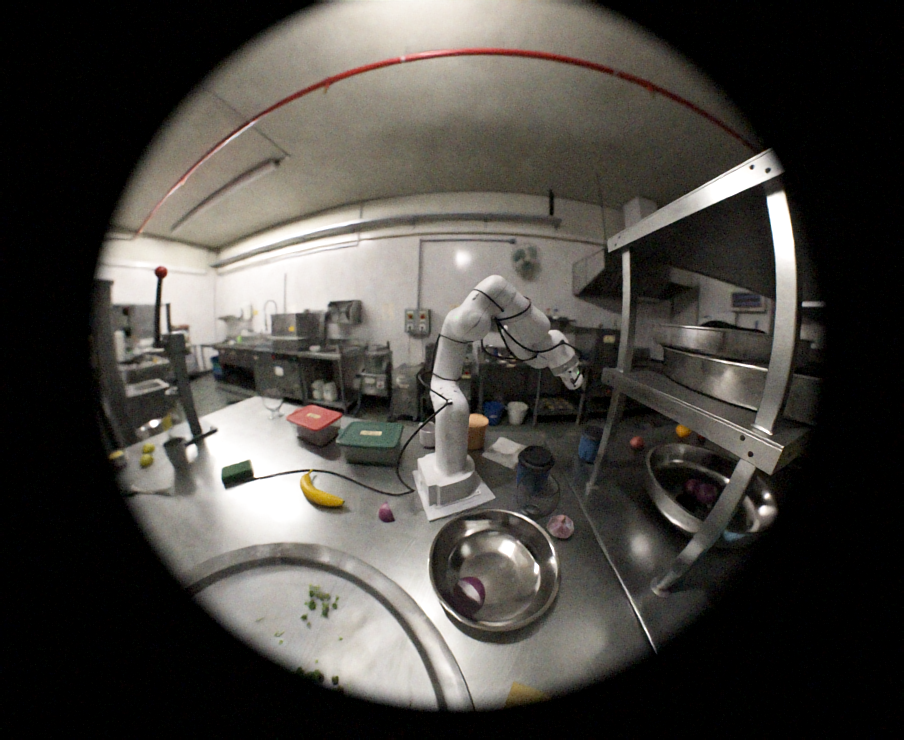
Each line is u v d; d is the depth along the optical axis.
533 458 0.428
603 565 0.213
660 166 1.316
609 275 2.282
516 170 2.077
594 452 0.552
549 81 0.833
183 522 0.150
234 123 0.759
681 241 0.270
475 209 2.679
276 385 2.522
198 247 2.620
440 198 2.692
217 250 3.150
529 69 0.764
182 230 1.885
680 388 0.273
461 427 0.410
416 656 0.102
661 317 2.612
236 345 3.043
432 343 2.797
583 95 0.877
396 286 2.920
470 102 1.141
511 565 0.251
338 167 1.871
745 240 0.167
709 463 0.337
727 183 0.107
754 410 0.131
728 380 0.177
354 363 3.136
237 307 3.260
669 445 0.437
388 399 3.003
